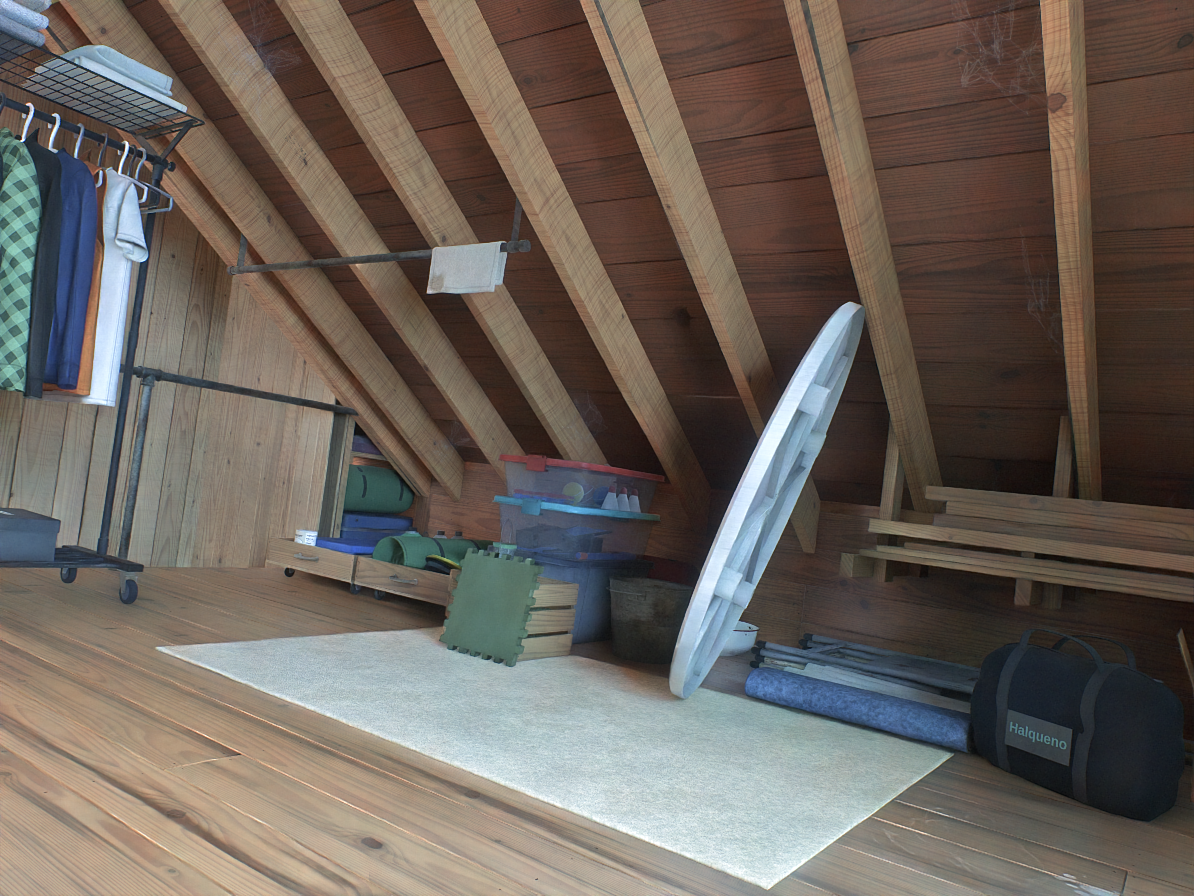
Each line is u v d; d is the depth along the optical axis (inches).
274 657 85.47
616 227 106.77
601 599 118.40
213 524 180.56
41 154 93.87
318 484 162.32
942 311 94.85
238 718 65.31
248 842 44.77
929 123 79.56
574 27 88.24
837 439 118.66
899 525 96.75
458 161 110.20
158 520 177.36
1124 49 68.19
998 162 79.49
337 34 99.16
